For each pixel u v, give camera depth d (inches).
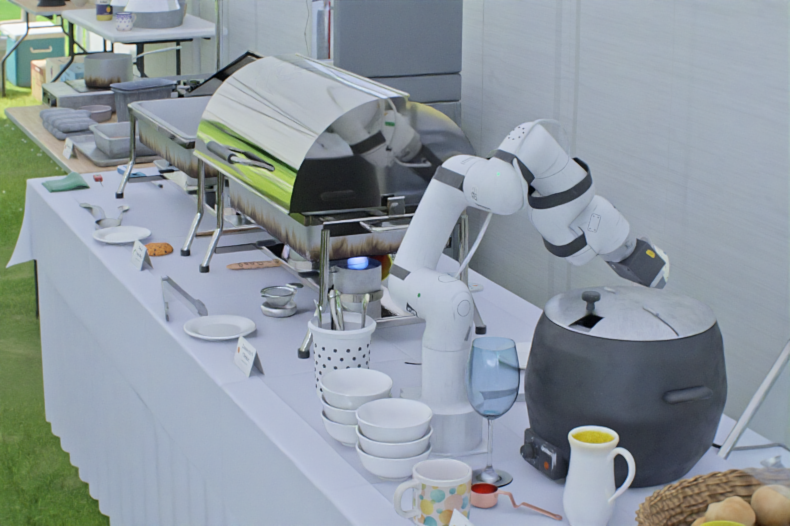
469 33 224.27
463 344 97.53
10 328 217.54
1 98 403.23
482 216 227.05
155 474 136.11
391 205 116.32
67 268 157.47
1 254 255.25
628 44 185.50
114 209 160.65
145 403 132.29
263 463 103.53
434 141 117.69
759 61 161.87
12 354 206.79
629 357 89.83
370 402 96.19
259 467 104.44
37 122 208.55
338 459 97.97
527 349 117.67
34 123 207.86
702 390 89.91
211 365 114.71
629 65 185.88
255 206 128.13
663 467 91.88
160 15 304.25
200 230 152.53
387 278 137.01
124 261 141.60
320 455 98.56
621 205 191.17
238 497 109.77
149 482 137.03
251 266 139.19
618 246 104.11
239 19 319.23
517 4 209.93
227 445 110.85
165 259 142.35
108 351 143.55
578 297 96.09
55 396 175.98
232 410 108.75
